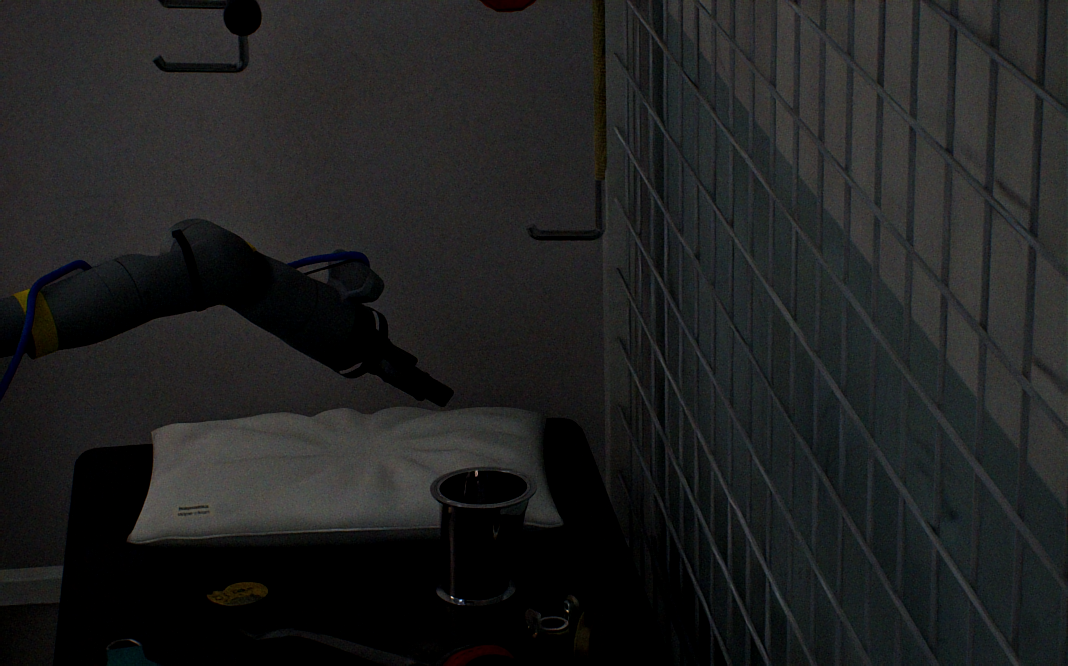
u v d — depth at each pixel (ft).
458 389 12.247
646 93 11.881
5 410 12.007
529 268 12.091
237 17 6.458
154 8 11.476
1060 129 5.981
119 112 11.610
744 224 9.792
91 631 9.471
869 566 7.242
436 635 9.383
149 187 11.741
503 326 12.170
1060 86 5.962
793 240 7.950
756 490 9.879
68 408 12.041
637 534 12.069
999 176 6.482
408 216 11.936
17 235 11.739
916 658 7.607
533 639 9.303
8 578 11.778
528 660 9.177
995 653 6.780
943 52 6.920
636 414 11.869
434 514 9.922
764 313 9.519
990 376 6.669
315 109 11.716
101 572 9.946
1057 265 5.323
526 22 11.703
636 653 9.206
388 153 11.825
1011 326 6.459
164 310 8.349
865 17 7.741
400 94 11.741
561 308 12.176
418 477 10.043
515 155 11.902
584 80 11.825
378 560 10.001
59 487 12.164
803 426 8.967
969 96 6.702
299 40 11.603
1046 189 6.112
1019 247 6.352
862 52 7.805
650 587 11.547
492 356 12.213
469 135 11.844
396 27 11.637
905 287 6.627
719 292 10.393
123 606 9.654
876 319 7.000
